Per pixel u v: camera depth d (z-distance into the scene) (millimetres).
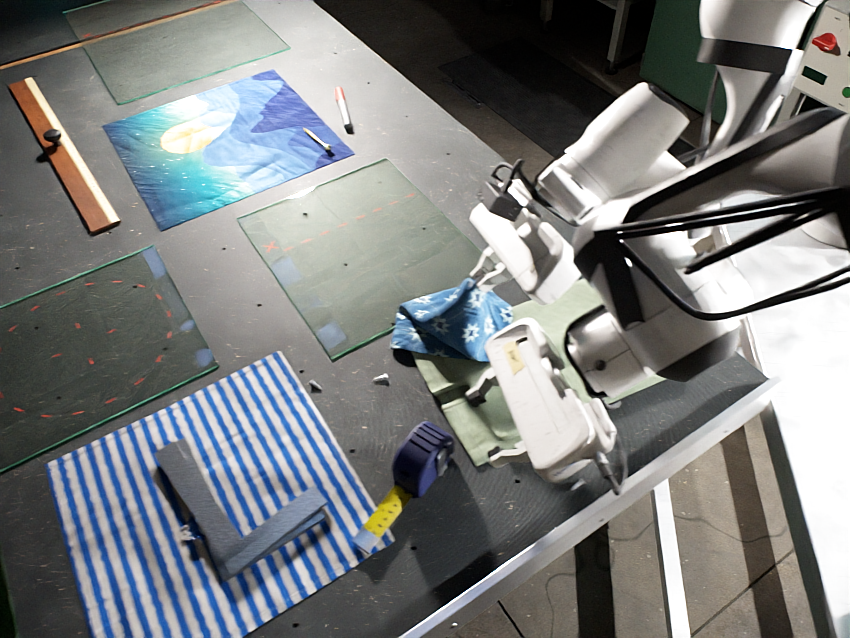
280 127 1290
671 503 1648
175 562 738
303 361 918
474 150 1223
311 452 823
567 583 1530
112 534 762
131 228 1111
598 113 2758
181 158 1234
